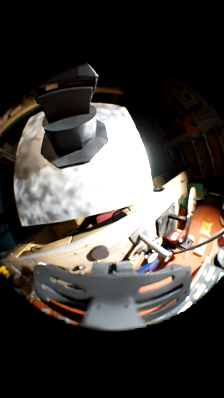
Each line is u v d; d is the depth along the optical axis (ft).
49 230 2.169
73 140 0.365
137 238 0.838
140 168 0.701
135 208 1.142
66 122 0.242
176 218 0.833
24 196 0.371
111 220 1.088
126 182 0.657
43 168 0.432
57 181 0.484
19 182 0.339
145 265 0.972
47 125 0.202
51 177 0.464
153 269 0.941
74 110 0.210
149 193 0.746
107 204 0.613
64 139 0.321
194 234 1.187
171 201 1.069
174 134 3.010
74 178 0.526
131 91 2.638
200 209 1.709
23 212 0.364
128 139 0.653
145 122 4.021
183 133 2.672
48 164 0.445
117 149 0.620
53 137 0.277
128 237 0.817
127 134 0.648
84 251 0.662
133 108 3.250
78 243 0.661
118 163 0.628
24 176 0.360
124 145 0.640
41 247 0.767
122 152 0.636
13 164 1.496
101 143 0.544
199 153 2.198
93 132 0.431
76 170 0.527
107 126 0.577
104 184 0.599
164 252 0.437
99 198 0.592
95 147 0.532
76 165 0.524
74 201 0.533
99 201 0.592
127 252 0.832
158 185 4.025
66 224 2.591
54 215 0.482
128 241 0.822
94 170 0.570
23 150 0.311
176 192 1.549
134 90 2.348
